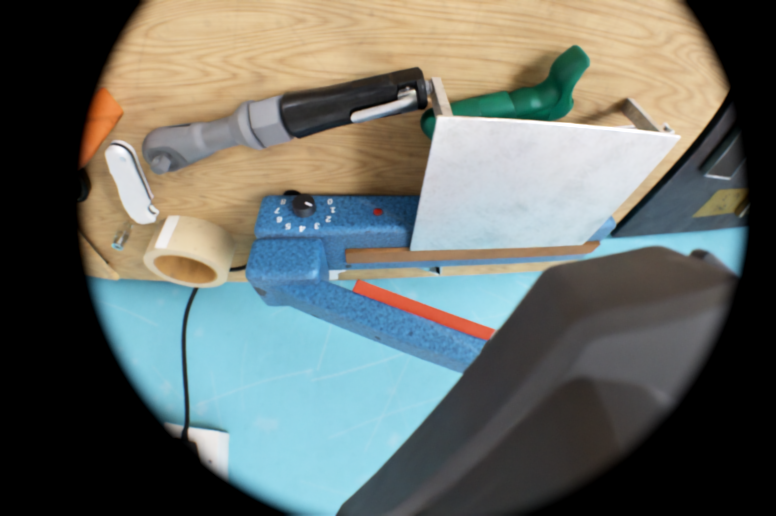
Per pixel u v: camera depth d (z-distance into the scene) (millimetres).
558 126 207
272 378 415
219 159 279
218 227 358
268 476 330
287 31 198
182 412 359
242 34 195
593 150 229
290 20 193
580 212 298
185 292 476
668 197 543
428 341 254
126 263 409
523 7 201
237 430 362
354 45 212
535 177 248
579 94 263
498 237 319
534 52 228
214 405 376
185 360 360
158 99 221
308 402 402
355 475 349
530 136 212
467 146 213
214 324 451
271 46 205
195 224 337
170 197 310
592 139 219
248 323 462
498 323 514
